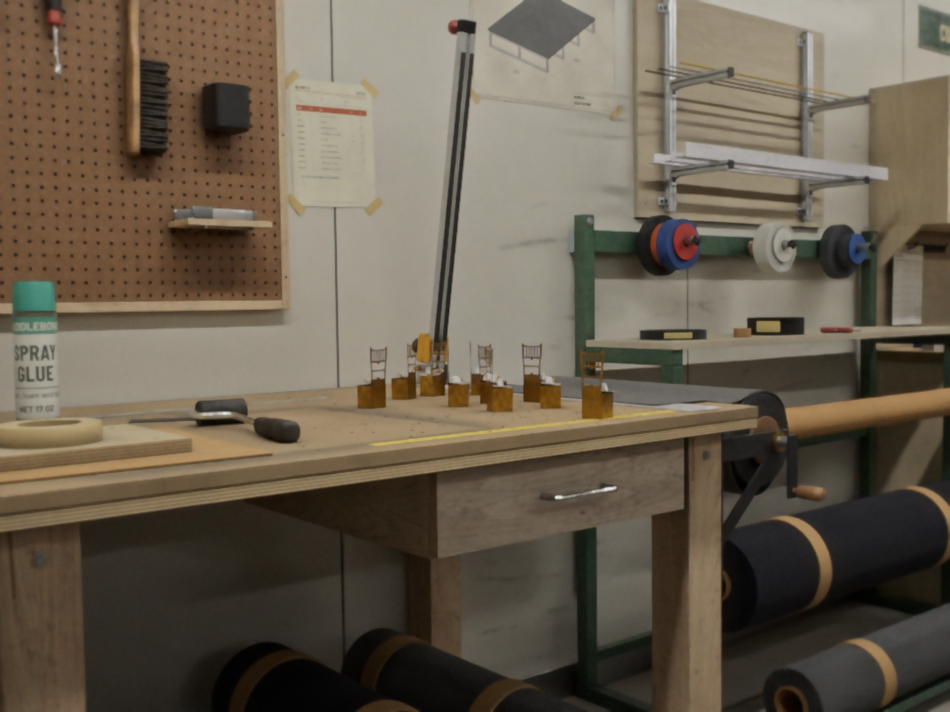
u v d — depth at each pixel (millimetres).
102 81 2025
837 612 3641
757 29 3301
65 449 1261
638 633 3075
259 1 2225
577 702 2859
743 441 1955
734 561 2623
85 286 2018
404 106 2497
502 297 2707
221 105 2093
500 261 2699
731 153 2920
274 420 1480
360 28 2414
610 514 1707
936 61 4029
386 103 2465
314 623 2390
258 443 1459
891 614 3609
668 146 3030
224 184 2190
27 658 1143
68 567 1167
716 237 3139
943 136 3542
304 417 1783
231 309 2205
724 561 2643
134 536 2121
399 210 2498
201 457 1305
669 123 3024
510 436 1508
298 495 1793
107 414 1874
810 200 3466
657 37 3013
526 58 2729
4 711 1130
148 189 2089
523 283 2750
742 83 3263
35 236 1957
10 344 1960
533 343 2779
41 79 1955
